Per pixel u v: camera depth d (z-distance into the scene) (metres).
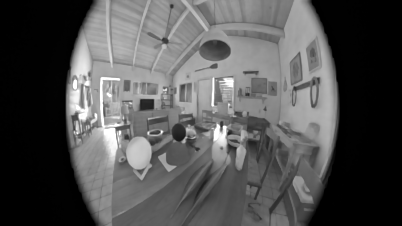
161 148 0.580
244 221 0.282
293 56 0.877
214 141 0.790
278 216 0.351
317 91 0.334
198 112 4.057
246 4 1.144
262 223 0.226
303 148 0.460
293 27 0.629
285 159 0.845
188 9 1.695
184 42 3.127
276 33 1.186
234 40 2.577
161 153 0.519
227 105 2.640
